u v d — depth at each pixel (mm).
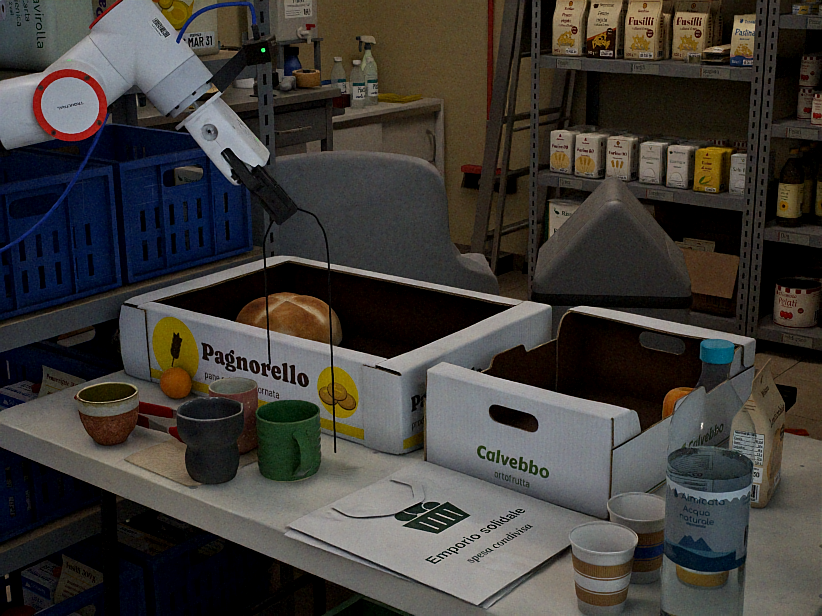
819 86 4266
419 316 2193
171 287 2148
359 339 2265
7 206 1970
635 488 1594
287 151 5009
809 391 4084
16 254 2010
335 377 1803
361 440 1802
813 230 4279
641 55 4524
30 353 2374
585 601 1342
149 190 2209
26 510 2121
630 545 1353
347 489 1663
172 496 1676
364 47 5641
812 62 4235
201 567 2479
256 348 1893
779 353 4455
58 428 1881
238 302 2293
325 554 1509
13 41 2028
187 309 2195
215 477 1667
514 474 1640
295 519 1579
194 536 2450
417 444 1782
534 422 1874
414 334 2208
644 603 1372
